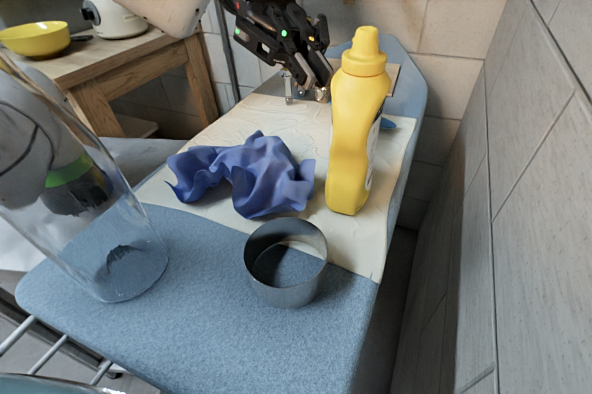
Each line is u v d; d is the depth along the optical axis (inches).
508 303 11.85
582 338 7.38
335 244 12.66
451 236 26.11
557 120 11.91
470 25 33.00
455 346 16.93
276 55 12.84
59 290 11.52
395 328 43.81
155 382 9.24
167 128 67.19
